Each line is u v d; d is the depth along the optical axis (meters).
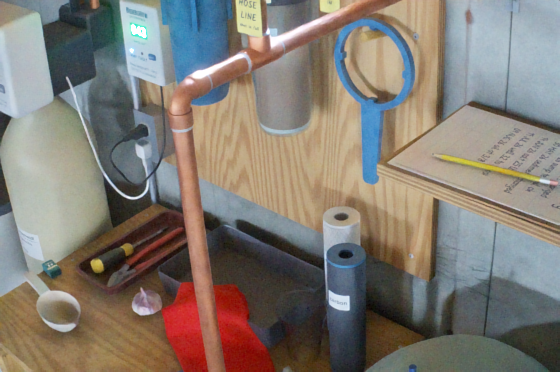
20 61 1.574
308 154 1.562
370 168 1.403
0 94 1.614
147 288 1.716
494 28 1.207
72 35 1.702
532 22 1.161
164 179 1.955
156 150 1.793
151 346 1.568
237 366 1.514
